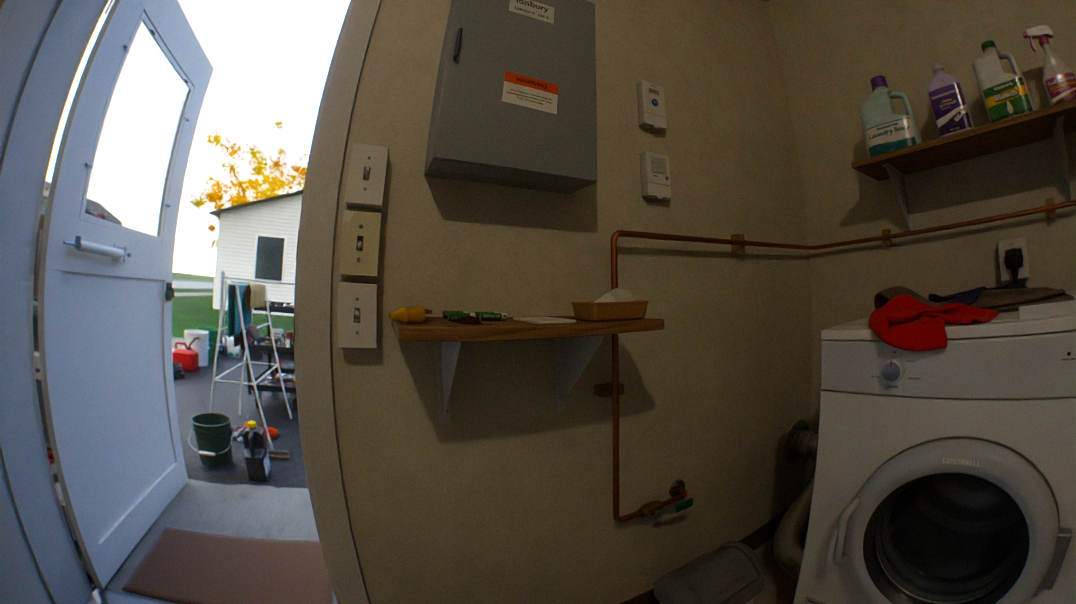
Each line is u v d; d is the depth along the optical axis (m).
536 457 0.772
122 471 0.514
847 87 1.345
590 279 0.922
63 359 0.380
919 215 1.084
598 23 1.074
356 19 0.698
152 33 0.727
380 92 0.727
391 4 0.758
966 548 0.500
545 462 0.780
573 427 0.832
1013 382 0.387
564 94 0.822
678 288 1.062
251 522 0.892
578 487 0.806
